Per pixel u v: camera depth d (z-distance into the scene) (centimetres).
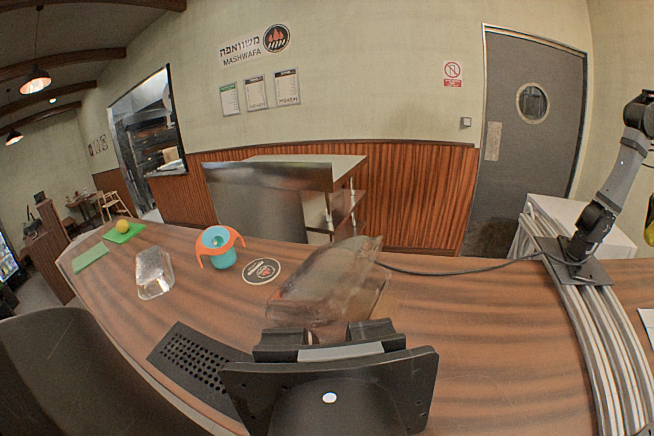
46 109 167.9
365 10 120.9
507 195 159.7
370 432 5.2
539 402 15.7
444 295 38.8
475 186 161.8
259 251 56.8
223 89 178.1
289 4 128.4
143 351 27.4
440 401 21.4
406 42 126.7
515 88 119.2
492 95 128.5
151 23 149.6
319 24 133.7
